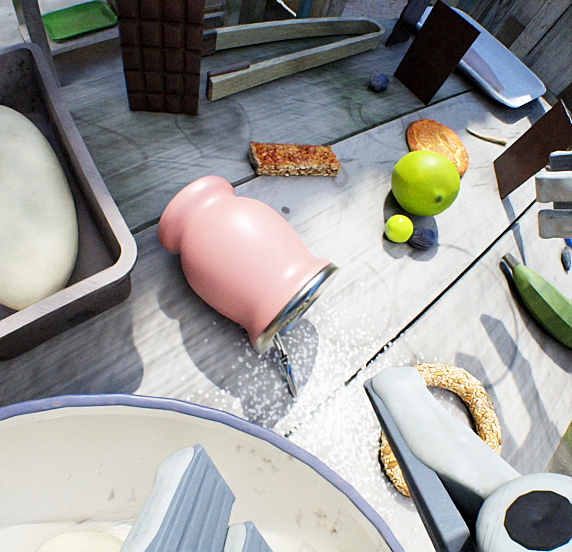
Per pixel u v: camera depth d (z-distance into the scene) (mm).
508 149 409
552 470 1189
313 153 331
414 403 63
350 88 416
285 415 242
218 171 312
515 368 311
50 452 142
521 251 379
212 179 224
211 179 224
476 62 522
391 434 59
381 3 2403
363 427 252
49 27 1222
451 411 276
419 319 308
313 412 261
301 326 273
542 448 283
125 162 291
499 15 605
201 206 215
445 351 297
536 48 1655
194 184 216
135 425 144
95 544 149
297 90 388
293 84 391
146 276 257
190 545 61
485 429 262
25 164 199
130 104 306
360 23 462
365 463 242
